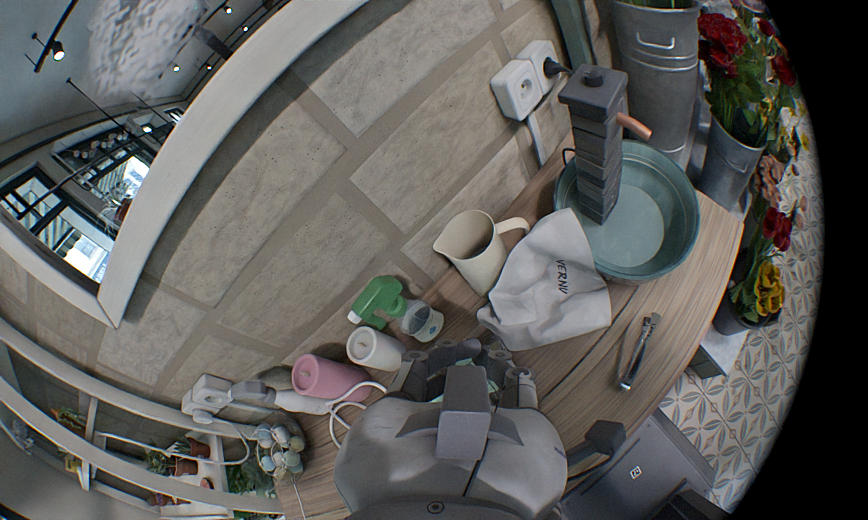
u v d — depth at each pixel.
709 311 0.130
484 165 0.447
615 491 0.243
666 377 0.151
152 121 0.214
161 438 0.559
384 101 0.325
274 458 0.440
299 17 0.207
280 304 0.436
